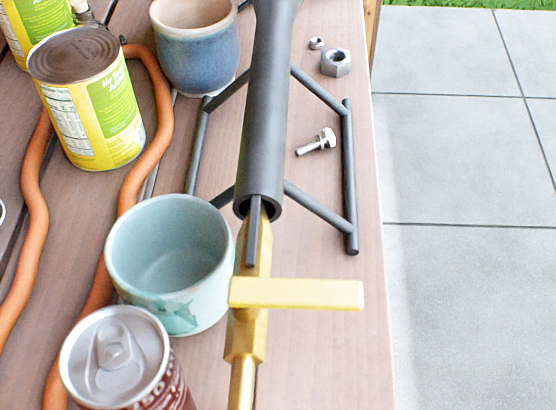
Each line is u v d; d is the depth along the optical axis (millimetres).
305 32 622
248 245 308
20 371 375
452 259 1545
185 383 300
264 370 376
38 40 547
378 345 387
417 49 2154
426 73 2061
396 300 1466
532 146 1822
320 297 269
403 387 1318
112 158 481
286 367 377
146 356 259
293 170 491
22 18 525
